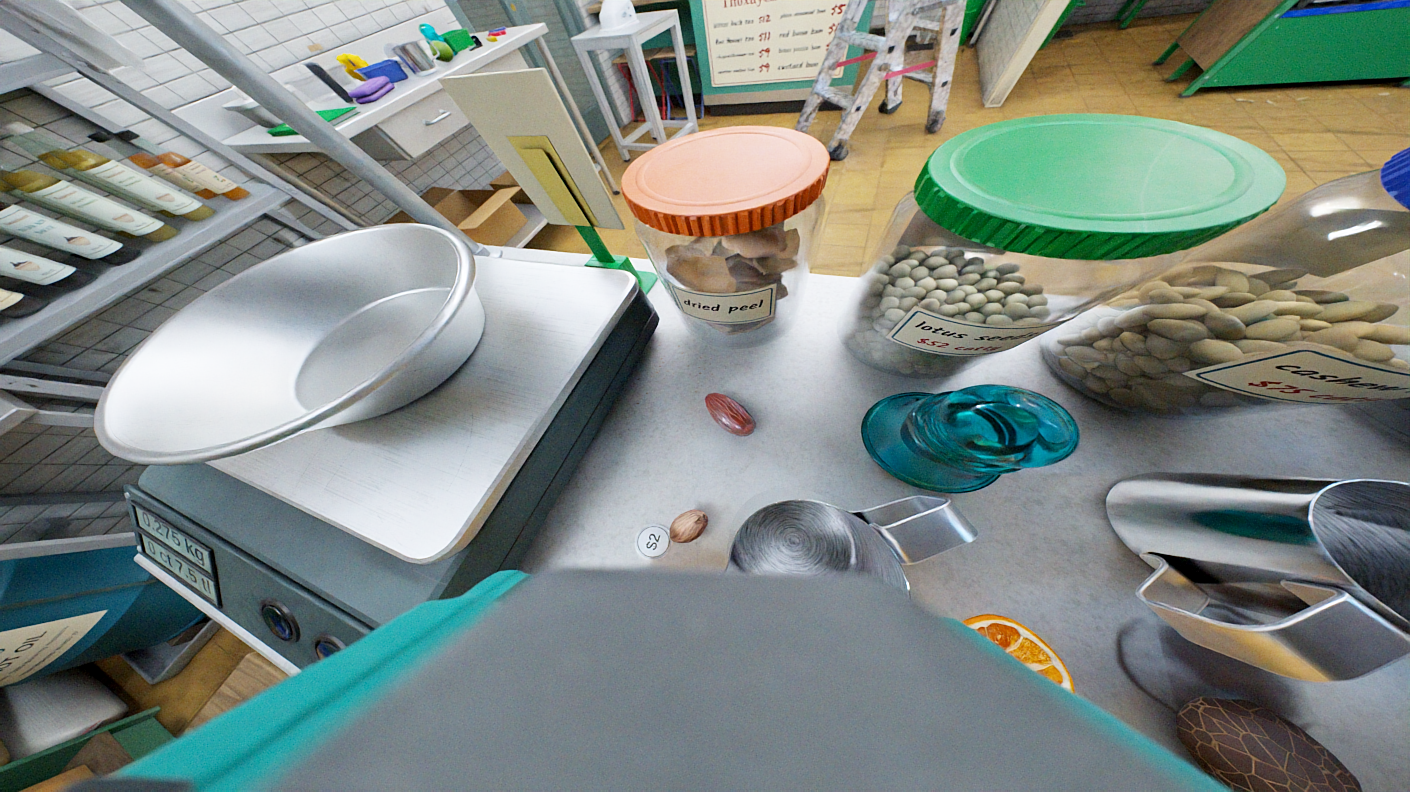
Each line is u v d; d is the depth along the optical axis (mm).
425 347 154
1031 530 190
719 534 212
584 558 216
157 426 160
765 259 242
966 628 68
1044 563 181
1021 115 1846
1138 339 187
